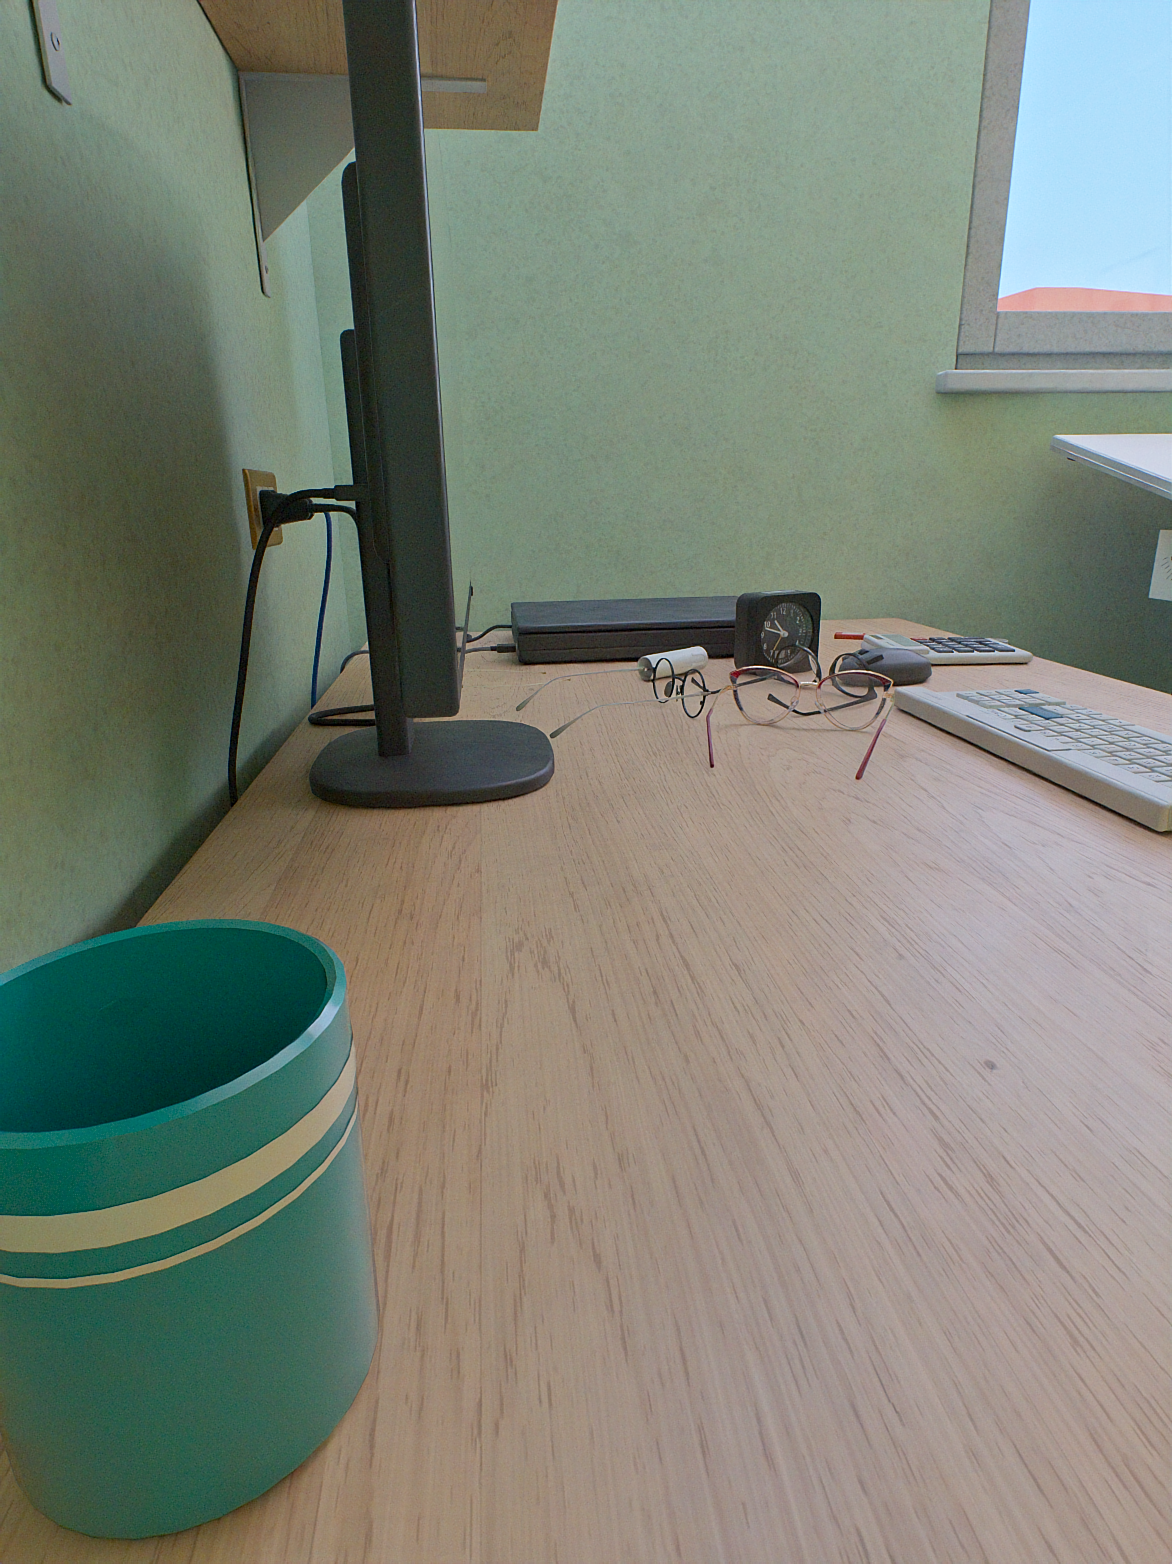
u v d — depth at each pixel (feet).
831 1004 1.169
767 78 4.033
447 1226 0.822
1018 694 2.660
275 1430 0.587
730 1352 0.696
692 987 1.215
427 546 1.250
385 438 1.202
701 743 2.418
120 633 1.720
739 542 4.647
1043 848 1.666
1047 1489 0.597
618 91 3.982
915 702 2.627
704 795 1.996
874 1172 0.878
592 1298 0.745
